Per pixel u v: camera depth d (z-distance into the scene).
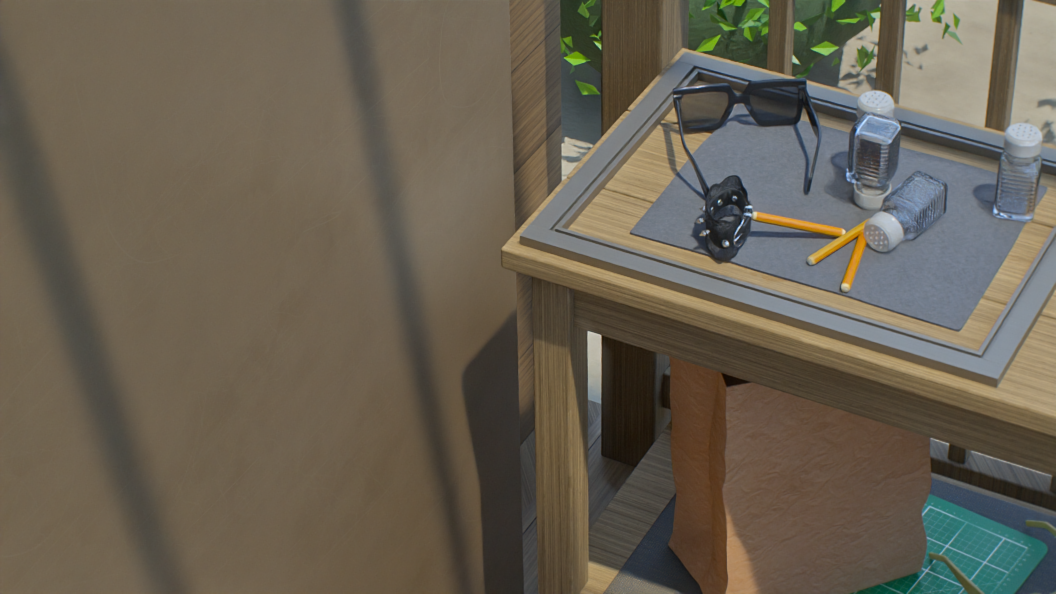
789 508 2.792
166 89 2.108
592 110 4.902
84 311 2.091
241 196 2.271
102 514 2.208
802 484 2.779
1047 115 4.856
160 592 2.341
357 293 2.534
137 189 2.112
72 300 2.070
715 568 2.883
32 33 1.915
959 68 4.995
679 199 2.673
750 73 2.850
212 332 2.293
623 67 3.017
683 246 2.606
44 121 1.963
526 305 3.315
